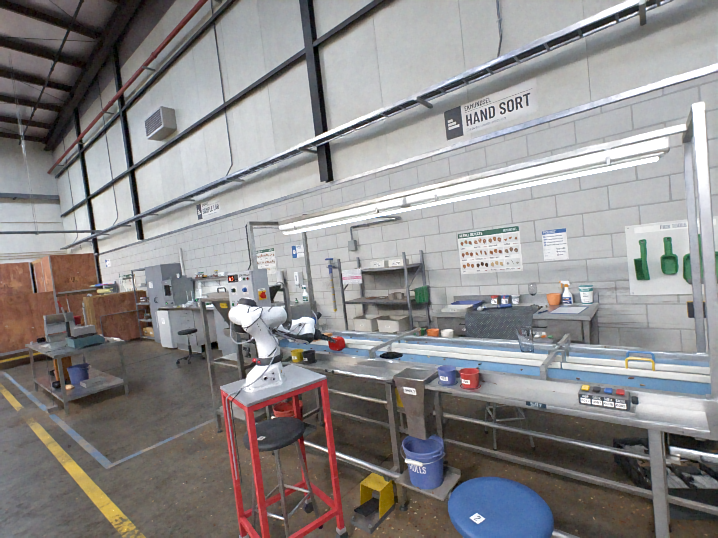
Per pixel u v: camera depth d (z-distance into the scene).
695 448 1.343
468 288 4.056
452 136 3.977
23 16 8.617
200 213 7.643
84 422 4.094
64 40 8.971
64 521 2.380
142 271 10.015
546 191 3.453
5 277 12.454
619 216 3.118
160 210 8.586
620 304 3.182
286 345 2.881
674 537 1.735
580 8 3.131
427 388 1.733
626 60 2.974
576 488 2.142
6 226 13.556
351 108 4.818
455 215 4.060
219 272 7.421
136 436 3.564
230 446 1.909
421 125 4.201
